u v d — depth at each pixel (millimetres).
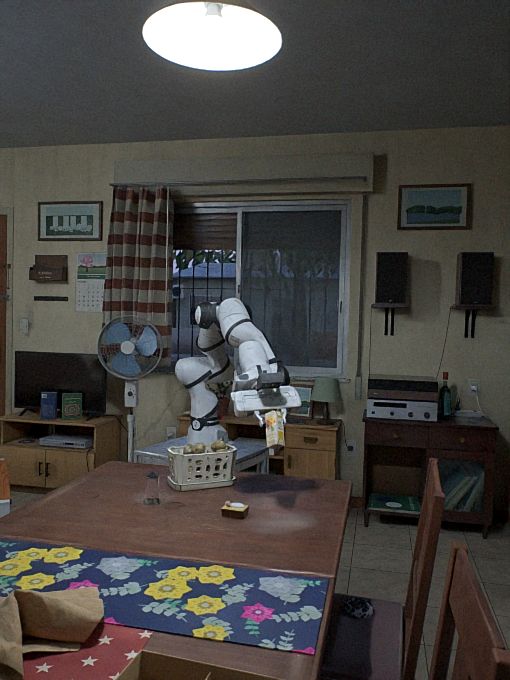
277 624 1015
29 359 4206
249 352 1785
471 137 3750
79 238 4360
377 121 3689
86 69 3016
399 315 3884
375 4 2327
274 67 2935
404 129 3829
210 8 1222
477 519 3433
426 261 3835
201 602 1086
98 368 4087
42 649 909
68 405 4051
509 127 3698
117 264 4092
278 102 3408
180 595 1111
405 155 3844
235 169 4004
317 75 3018
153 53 2812
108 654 918
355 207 3926
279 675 875
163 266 4048
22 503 3902
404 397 3509
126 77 3104
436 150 3800
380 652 1477
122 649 932
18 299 4516
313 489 1839
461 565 963
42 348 4483
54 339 4458
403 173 3851
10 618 894
